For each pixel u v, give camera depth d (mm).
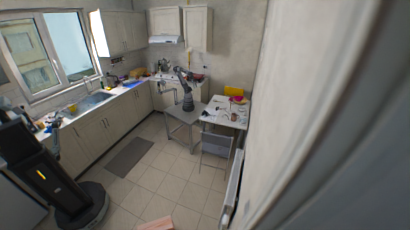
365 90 131
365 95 133
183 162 2159
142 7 2618
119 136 2397
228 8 2140
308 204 237
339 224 443
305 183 228
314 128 188
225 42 2434
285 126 361
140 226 1190
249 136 1400
